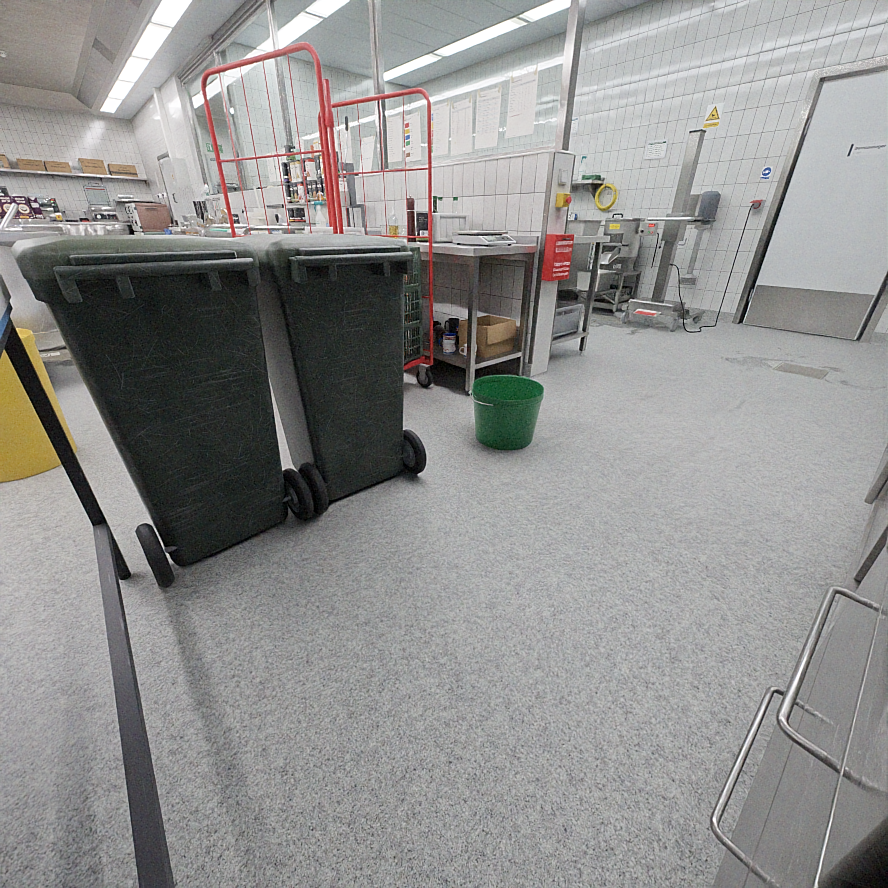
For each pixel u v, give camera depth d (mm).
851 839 247
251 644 1066
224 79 5475
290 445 1701
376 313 1401
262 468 1343
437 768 828
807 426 2246
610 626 1121
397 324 1470
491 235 2401
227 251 1014
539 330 2772
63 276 813
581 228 2880
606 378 2920
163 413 1087
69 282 824
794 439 2109
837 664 516
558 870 700
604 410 2419
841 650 535
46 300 860
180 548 1247
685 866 706
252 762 835
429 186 2195
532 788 800
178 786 800
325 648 1057
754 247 4231
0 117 8412
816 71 3571
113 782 805
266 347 1500
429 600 1193
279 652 1047
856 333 3872
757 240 4197
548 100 5362
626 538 1435
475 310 2369
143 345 1006
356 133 6738
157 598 1194
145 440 1080
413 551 1370
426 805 776
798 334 4130
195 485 1211
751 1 3744
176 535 1224
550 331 2859
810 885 269
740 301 4448
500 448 1982
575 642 1078
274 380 1563
